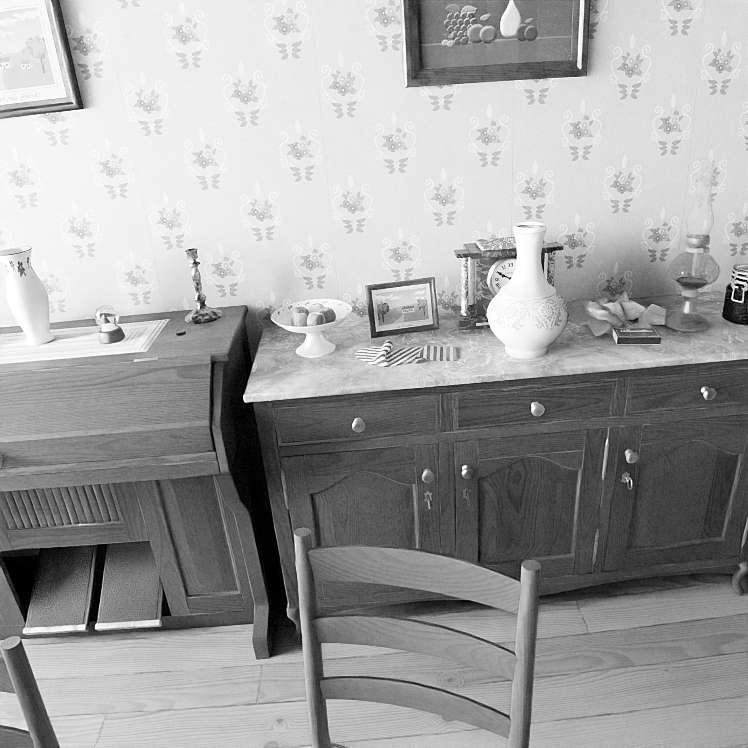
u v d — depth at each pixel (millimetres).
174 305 1909
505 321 1529
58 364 1573
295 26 1611
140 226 1805
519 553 1792
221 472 1534
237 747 1580
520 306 1513
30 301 1644
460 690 1691
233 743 1591
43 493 1728
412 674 1752
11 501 1733
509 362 1579
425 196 1811
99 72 1630
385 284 1761
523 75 1664
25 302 1639
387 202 1813
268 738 1599
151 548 2008
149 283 1877
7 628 1929
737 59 1689
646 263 1926
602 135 1761
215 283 1888
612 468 1681
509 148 1766
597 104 1726
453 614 1942
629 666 1713
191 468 1525
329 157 1753
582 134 1758
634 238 1891
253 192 1783
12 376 1545
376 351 1695
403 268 1897
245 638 1911
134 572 1966
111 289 1878
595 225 1869
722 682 1635
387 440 1609
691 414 1623
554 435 1628
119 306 1902
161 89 1657
